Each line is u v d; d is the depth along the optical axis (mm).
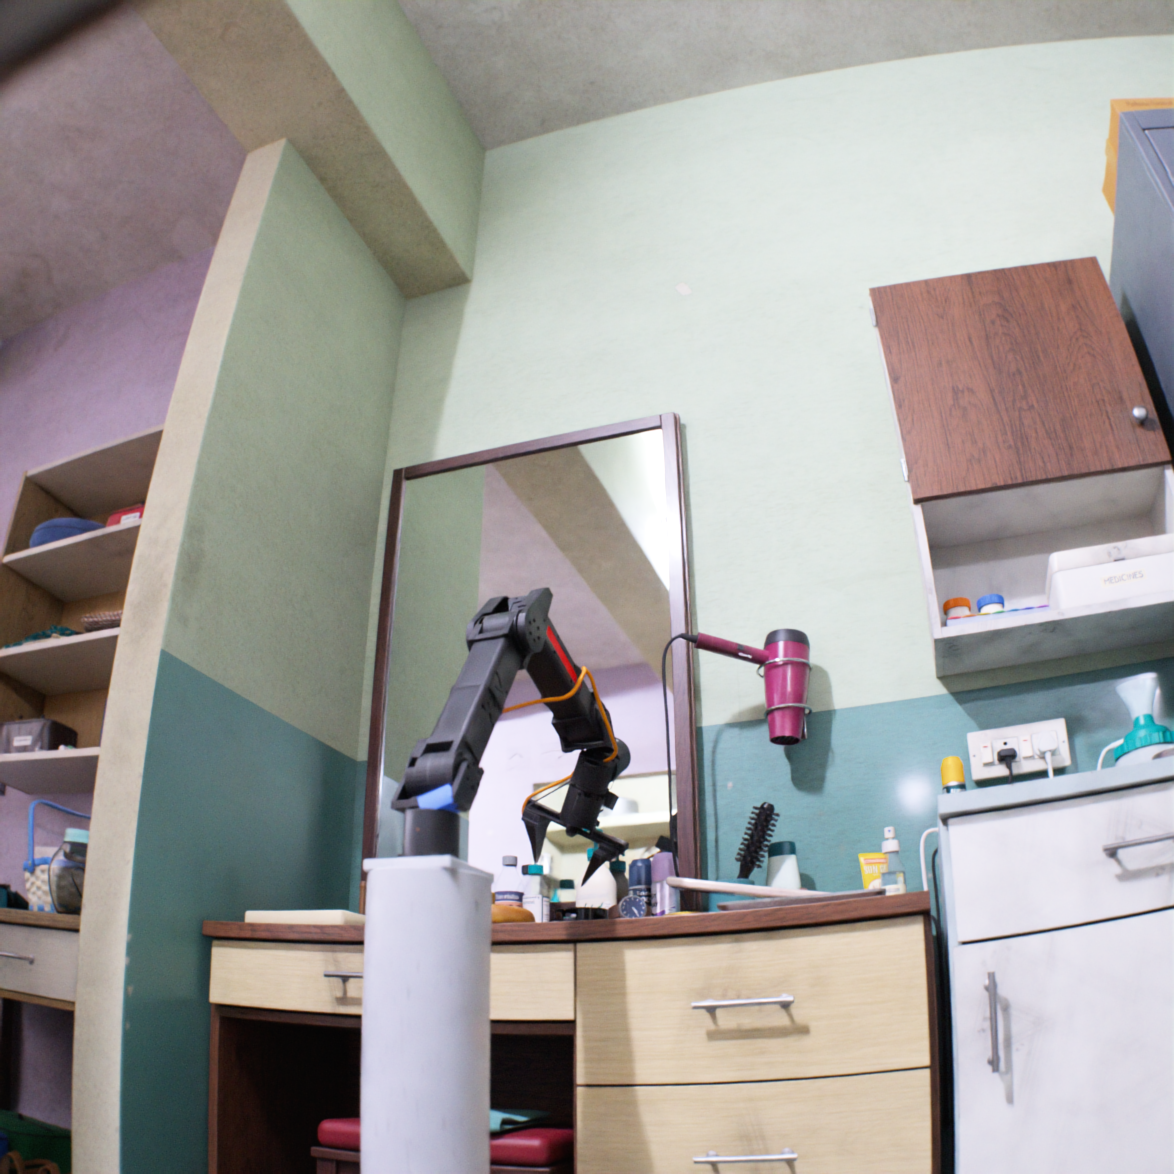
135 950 1339
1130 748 1389
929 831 1430
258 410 1893
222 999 1441
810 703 1804
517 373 2365
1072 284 1744
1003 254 2062
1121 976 1050
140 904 1374
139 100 2498
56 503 2604
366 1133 889
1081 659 1658
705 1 2307
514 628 1287
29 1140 1660
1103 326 1685
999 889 1154
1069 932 1099
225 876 1586
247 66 1881
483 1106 919
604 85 2579
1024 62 2297
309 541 2018
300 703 1901
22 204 2801
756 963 1221
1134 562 1520
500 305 2484
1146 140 1432
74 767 2077
